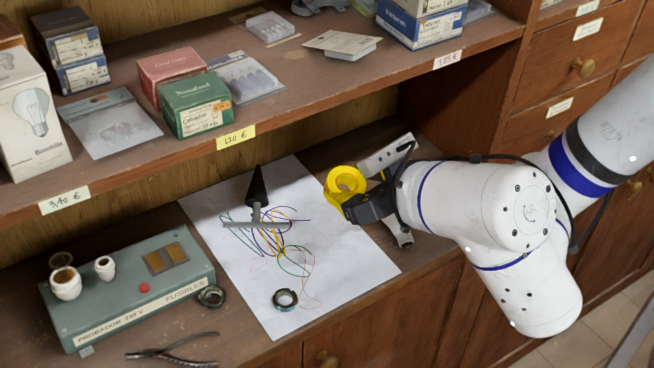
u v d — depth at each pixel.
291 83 0.816
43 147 0.660
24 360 0.881
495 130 1.086
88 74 0.776
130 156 0.703
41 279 0.981
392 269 1.021
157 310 0.937
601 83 1.201
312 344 1.025
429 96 1.207
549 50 1.026
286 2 0.972
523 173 0.704
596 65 1.146
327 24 0.928
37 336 0.909
